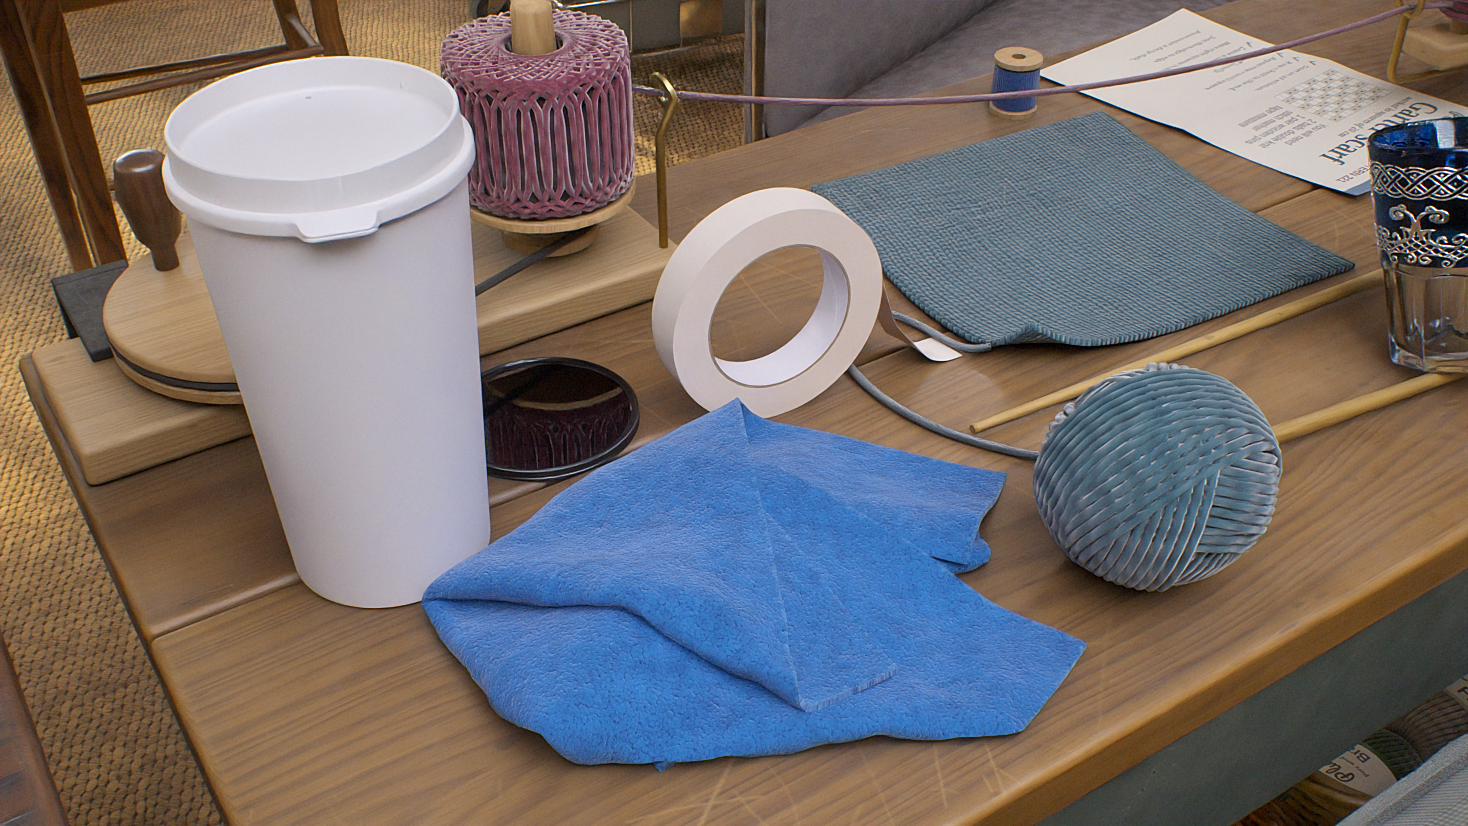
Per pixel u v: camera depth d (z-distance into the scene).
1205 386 0.487
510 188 0.621
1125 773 0.543
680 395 0.618
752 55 1.512
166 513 0.557
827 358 0.603
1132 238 0.717
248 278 0.432
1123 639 0.503
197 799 1.399
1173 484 0.470
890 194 0.754
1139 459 0.474
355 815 0.444
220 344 0.574
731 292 0.684
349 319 0.439
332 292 0.432
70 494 1.768
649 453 0.552
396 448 0.474
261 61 2.128
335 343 0.443
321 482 0.479
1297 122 0.829
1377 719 0.663
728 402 0.590
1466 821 0.332
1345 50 0.912
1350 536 0.545
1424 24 0.946
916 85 1.578
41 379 0.600
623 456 0.559
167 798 1.401
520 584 0.489
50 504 1.753
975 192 0.756
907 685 0.473
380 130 0.458
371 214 0.417
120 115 2.624
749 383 0.592
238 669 0.493
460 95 0.608
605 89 0.611
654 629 0.472
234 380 0.562
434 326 0.459
